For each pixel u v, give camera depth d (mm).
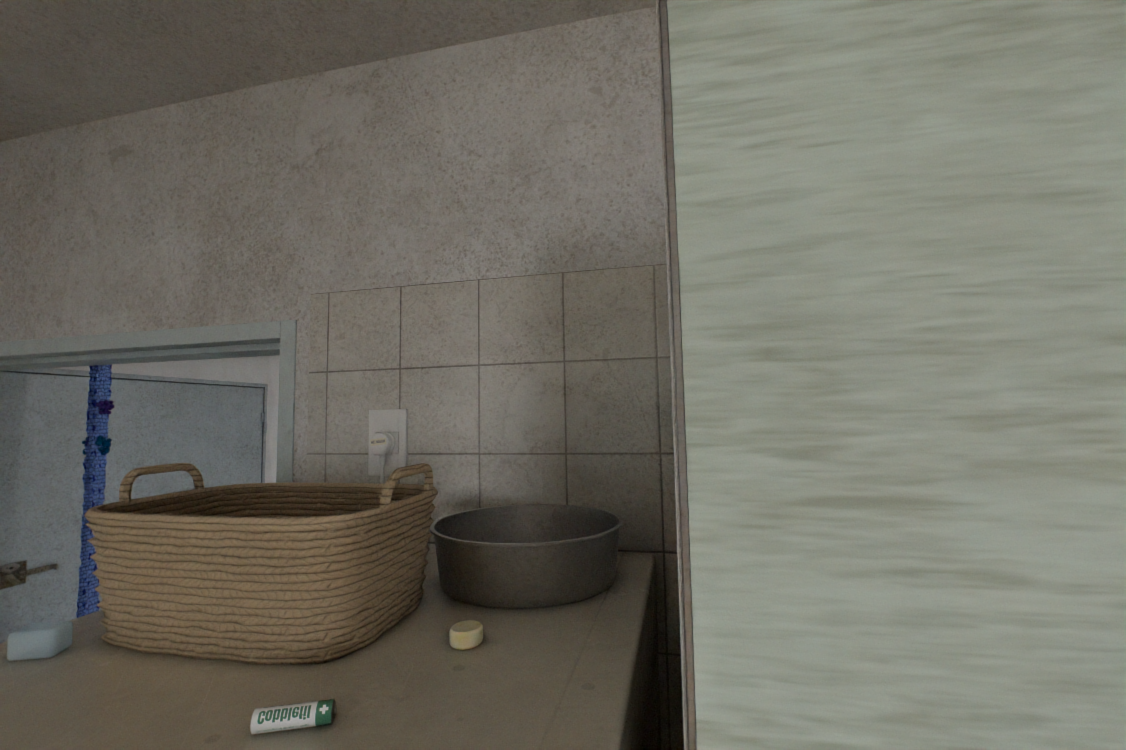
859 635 211
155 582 433
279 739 317
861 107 228
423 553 547
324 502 633
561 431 827
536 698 361
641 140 837
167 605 433
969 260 213
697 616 226
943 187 218
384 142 950
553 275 852
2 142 1199
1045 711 194
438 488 868
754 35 242
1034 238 208
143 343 1037
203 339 1002
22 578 1406
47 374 1518
